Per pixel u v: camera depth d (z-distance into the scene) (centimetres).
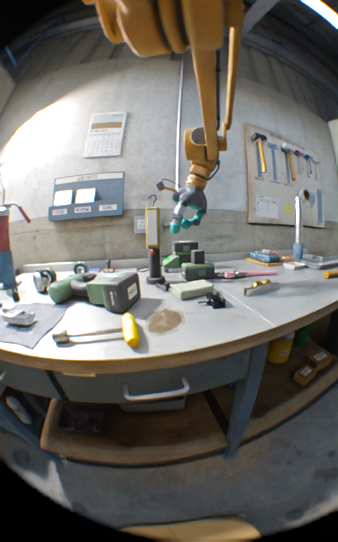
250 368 36.1
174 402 62.9
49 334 23.6
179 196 47.4
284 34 100.1
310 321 36.5
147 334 29.7
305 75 119.6
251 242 111.3
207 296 45.8
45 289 43.7
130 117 75.2
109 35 5.2
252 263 95.9
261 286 50.1
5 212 37.8
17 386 16.5
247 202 106.5
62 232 73.3
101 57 57.6
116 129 73.9
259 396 71.5
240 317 36.5
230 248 106.7
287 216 117.1
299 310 37.2
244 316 36.9
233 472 36.9
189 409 65.6
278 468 33.9
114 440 39.9
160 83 75.5
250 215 106.3
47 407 52.7
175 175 89.8
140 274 73.6
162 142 84.3
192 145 35.1
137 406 58.8
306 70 111.5
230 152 98.2
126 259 85.4
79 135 67.1
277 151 107.8
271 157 106.6
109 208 76.2
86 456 25.4
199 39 7.1
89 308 37.9
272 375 86.2
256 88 97.2
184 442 45.7
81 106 62.4
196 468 40.6
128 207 84.2
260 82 103.9
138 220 82.8
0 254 37.3
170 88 78.4
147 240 58.5
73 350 21.4
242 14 5.7
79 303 40.0
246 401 38.8
